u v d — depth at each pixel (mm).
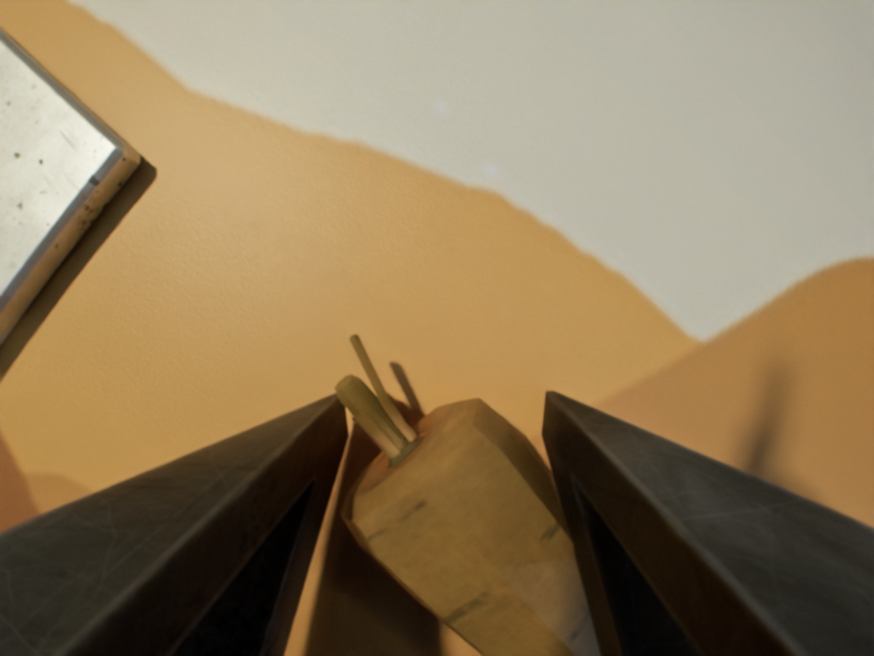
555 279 110
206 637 67
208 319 108
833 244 112
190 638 67
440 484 78
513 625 81
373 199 109
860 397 112
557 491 93
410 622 109
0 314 98
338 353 109
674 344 111
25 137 97
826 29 112
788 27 112
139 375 107
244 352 108
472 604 80
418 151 109
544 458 110
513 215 110
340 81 109
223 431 108
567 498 87
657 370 111
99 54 107
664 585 52
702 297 111
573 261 110
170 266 108
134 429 107
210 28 108
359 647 109
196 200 108
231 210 108
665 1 111
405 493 78
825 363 112
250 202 108
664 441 71
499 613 81
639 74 111
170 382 108
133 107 107
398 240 109
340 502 109
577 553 82
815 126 112
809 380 112
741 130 111
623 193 111
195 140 108
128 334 107
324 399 95
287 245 108
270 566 75
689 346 111
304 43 108
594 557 74
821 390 112
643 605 68
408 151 109
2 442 106
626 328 110
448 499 78
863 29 113
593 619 75
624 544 63
